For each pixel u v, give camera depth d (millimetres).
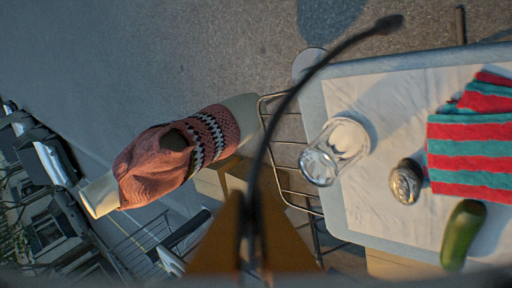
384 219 496
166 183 743
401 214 467
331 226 598
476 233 345
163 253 2293
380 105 414
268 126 94
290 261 71
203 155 827
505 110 287
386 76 389
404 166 395
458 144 331
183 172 770
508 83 285
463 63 317
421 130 387
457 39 963
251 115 947
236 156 2232
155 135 655
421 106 373
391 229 494
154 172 674
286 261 71
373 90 411
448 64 329
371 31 139
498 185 311
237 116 920
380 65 389
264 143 93
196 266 69
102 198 689
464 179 341
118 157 694
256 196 96
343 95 448
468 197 346
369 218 518
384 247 524
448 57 326
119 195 701
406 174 392
